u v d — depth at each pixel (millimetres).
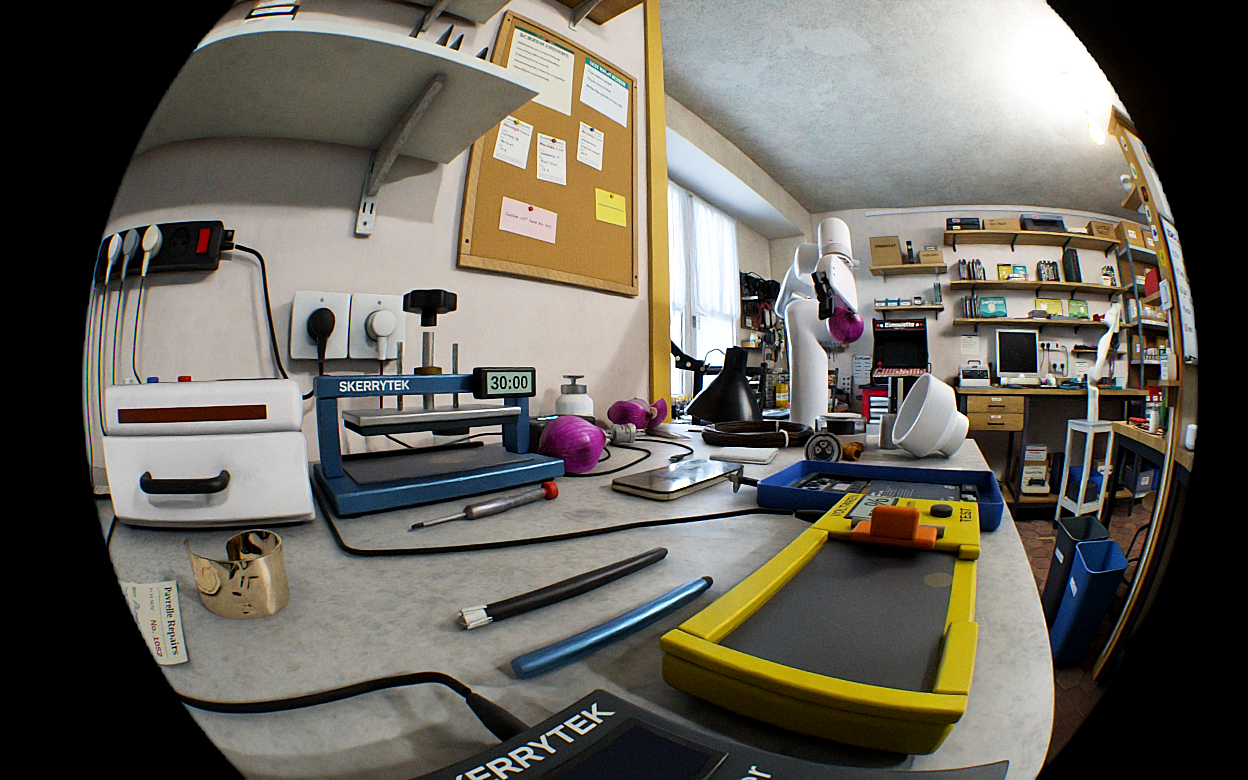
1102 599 438
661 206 978
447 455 400
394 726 77
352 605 142
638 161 932
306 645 100
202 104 141
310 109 300
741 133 2097
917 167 2107
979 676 79
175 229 204
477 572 202
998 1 404
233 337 332
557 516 307
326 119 336
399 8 410
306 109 296
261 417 192
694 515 310
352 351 450
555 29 699
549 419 556
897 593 127
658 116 970
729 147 2205
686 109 1853
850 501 236
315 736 55
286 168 357
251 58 144
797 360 965
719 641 117
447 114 415
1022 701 52
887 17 894
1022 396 1856
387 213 501
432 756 69
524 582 197
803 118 1847
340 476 285
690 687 105
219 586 87
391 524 256
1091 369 1342
